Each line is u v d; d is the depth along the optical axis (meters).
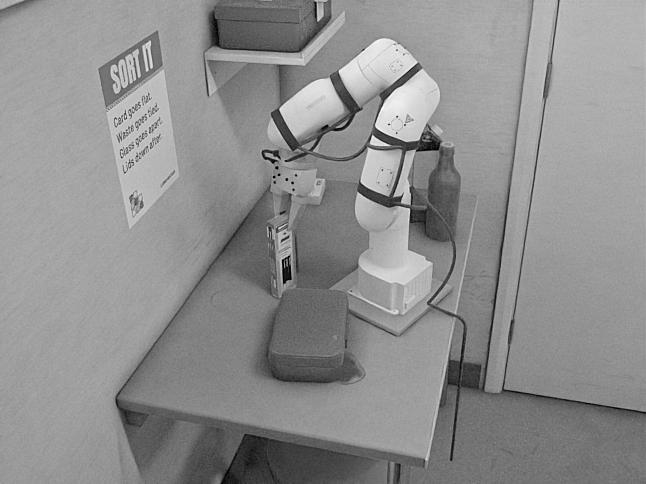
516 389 2.332
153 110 1.318
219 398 1.299
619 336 2.129
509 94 1.846
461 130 1.930
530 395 2.331
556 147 1.887
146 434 1.453
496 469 2.076
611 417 2.240
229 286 1.598
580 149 1.872
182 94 1.426
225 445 1.927
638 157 1.843
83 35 1.079
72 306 1.140
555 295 2.115
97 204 1.175
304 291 1.450
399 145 1.217
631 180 1.879
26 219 1.002
